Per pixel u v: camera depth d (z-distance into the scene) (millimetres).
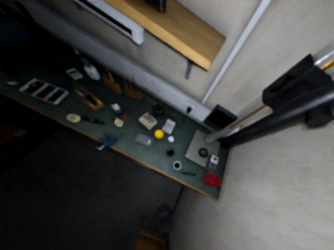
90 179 1106
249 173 473
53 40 593
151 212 1179
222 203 539
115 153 1264
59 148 1111
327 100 151
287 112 196
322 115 150
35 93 469
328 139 283
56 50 579
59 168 1058
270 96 255
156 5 223
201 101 549
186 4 278
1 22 457
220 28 289
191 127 695
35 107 461
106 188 1123
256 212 363
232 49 316
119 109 532
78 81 560
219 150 705
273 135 454
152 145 570
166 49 398
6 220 849
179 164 530
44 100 475
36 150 1048
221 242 432
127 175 1226
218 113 339
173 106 692
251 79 363
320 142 295
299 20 227
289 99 209
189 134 671
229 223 442
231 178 569
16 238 835
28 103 458
